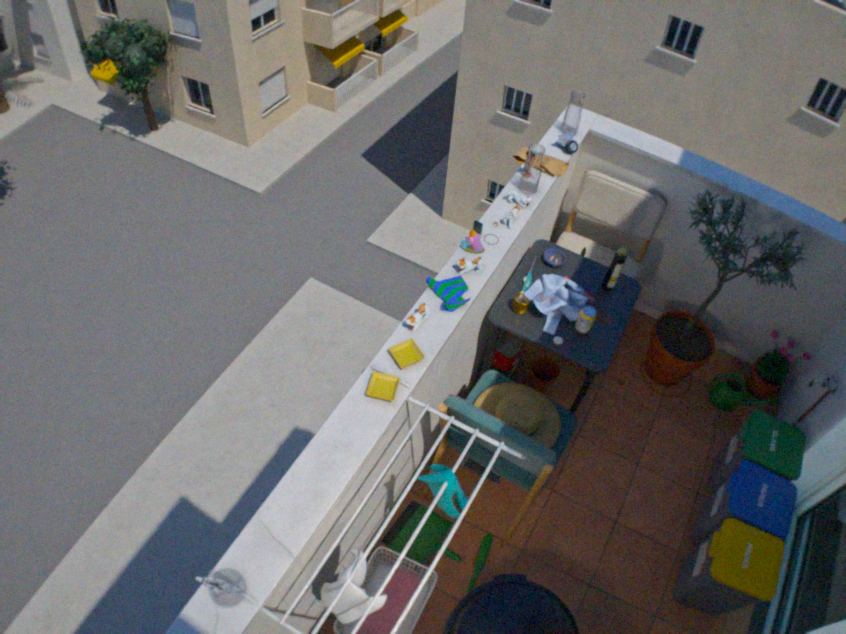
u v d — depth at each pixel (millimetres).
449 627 1785
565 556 2468
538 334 2315
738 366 3153
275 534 1478
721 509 2265
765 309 2870
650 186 2773
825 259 2483
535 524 2559
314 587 1864
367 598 1481
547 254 2581
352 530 1991
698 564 2196
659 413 2943
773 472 2294
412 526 2525
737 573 1984
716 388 2928
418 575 2388
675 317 3011
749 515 2135
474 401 2407
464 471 2705
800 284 2652
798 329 2828
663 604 2332
